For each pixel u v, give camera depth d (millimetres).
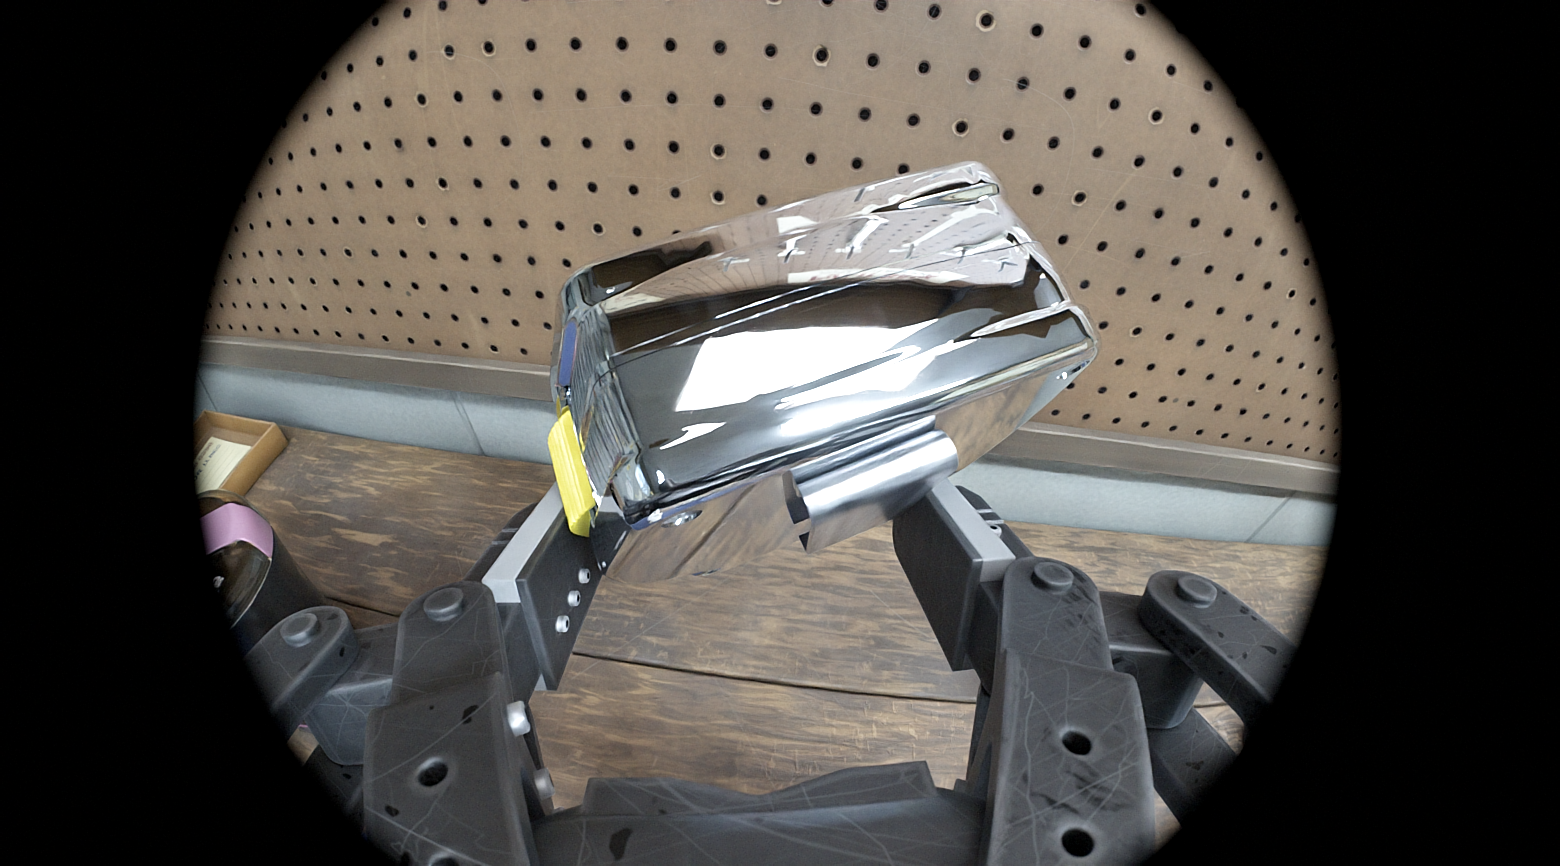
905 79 232
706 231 68
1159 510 444
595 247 311
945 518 82
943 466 67
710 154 267
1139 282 286
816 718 327
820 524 67
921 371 62
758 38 227
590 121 260
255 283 350
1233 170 231
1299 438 347
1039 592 62
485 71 243
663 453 57
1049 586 61
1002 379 65
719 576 403
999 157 251
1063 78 221
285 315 371
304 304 362
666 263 66
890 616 387
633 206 291
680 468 57
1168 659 56
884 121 247
